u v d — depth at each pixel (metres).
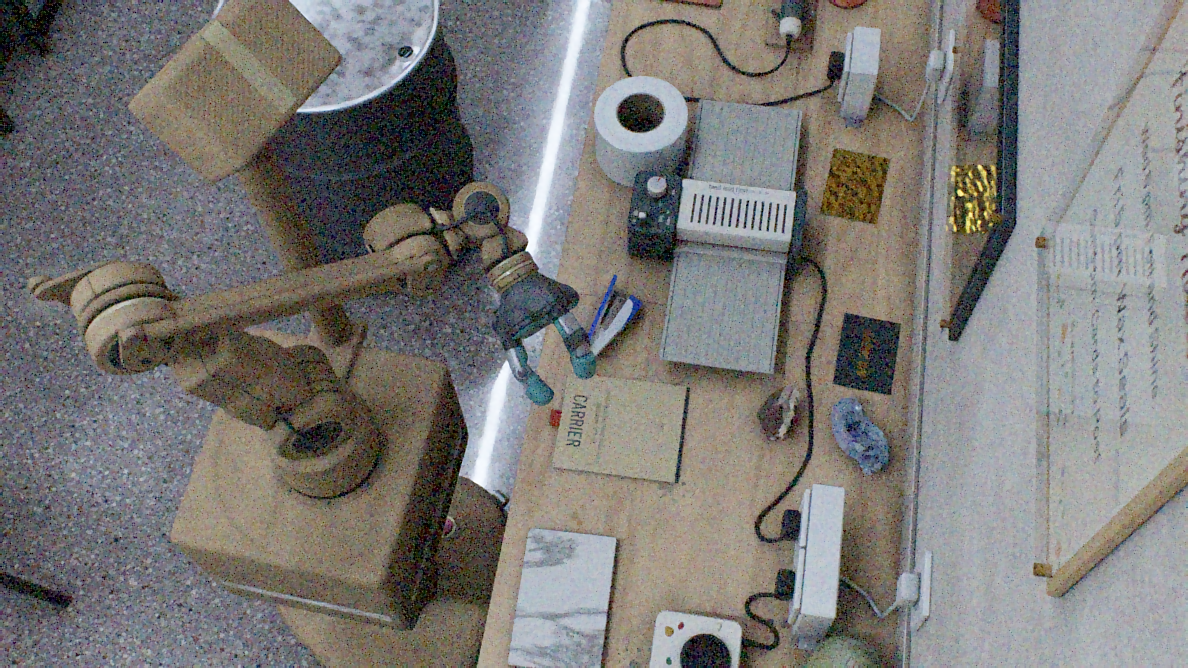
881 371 1.915
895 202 2.054
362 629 2.415
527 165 3.211
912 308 1.963
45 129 3.332
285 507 1.802
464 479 2.555
